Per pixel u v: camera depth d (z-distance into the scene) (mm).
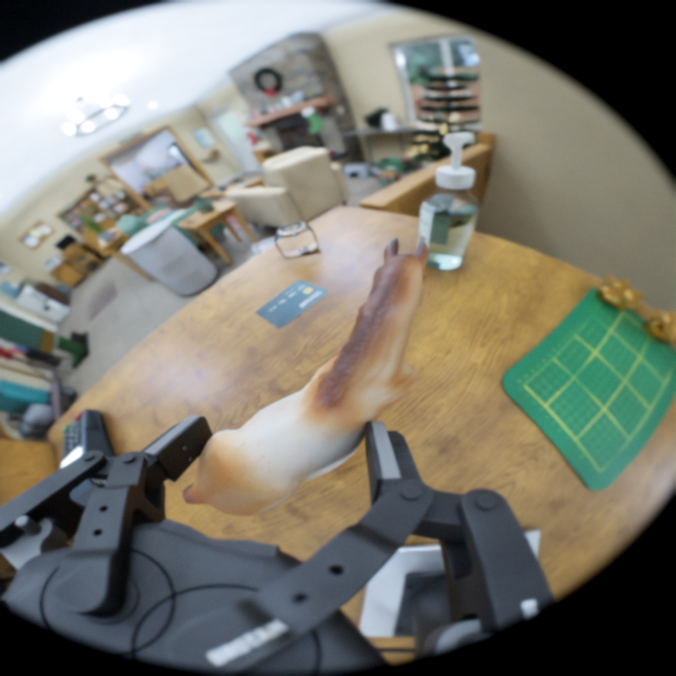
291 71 1197
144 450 77
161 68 832
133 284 2689
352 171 2312
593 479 60
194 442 93
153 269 1580
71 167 2636
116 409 287
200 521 160
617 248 318
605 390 91
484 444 126
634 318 93
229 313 310
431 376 175
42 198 2738
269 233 2142
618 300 101
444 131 1162
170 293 2139
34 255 3413
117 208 3770
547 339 141
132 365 327
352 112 1795
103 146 2658
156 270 1593
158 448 75
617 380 87
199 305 347
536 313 158
